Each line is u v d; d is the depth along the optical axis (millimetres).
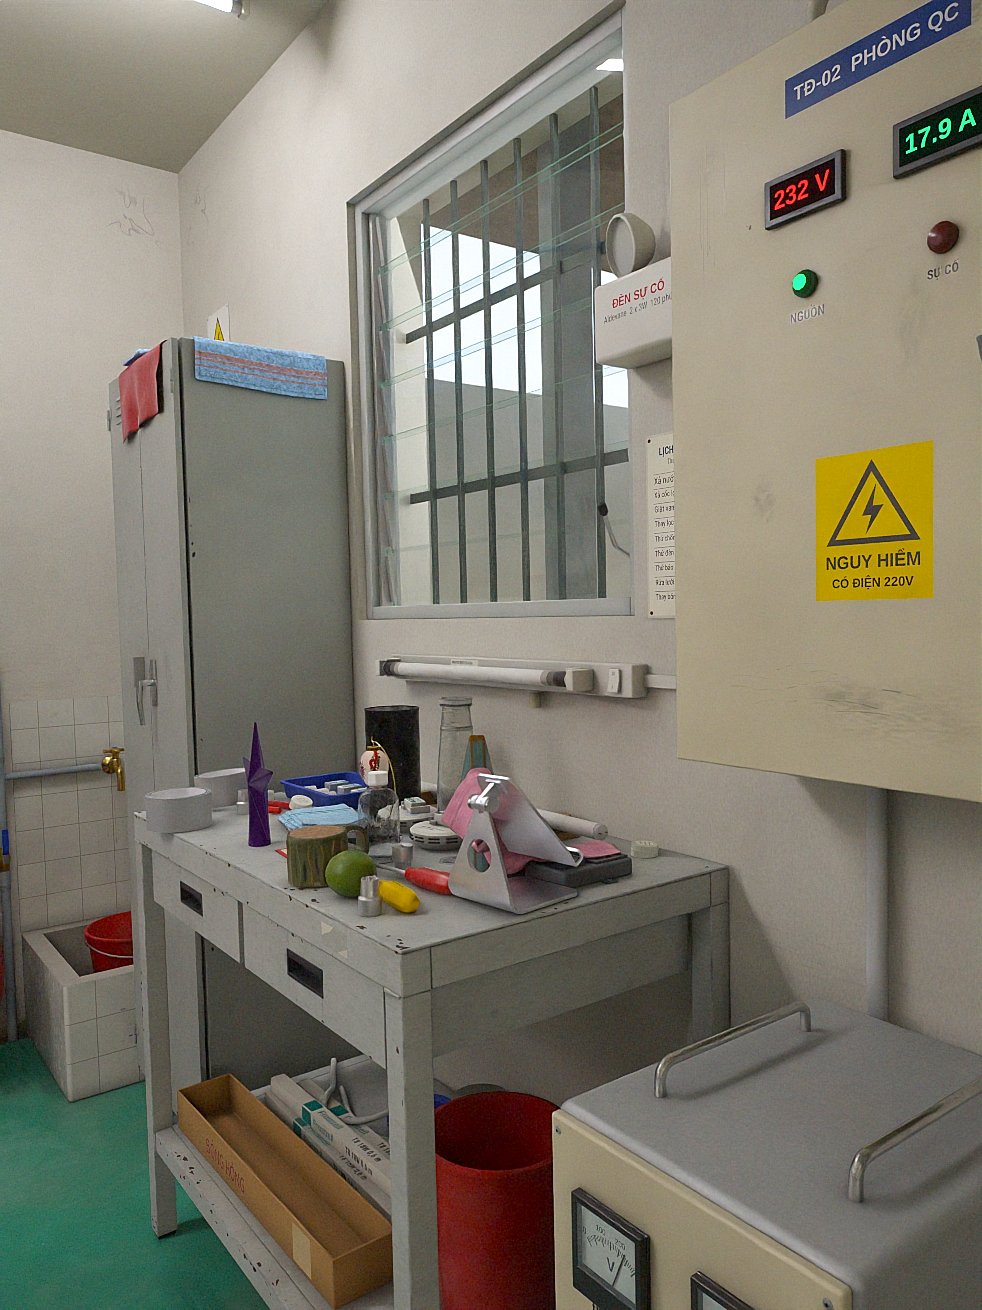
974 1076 998
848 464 991
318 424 2202
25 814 2839
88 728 2937
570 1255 945
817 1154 863
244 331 2693
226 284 2780
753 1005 1368
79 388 2901
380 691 2179
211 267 2866
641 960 1350
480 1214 1274
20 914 2839
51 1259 1836
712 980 1374
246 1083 2145
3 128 2750
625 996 1580
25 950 2794
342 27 2168
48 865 2881
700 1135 898
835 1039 1090
